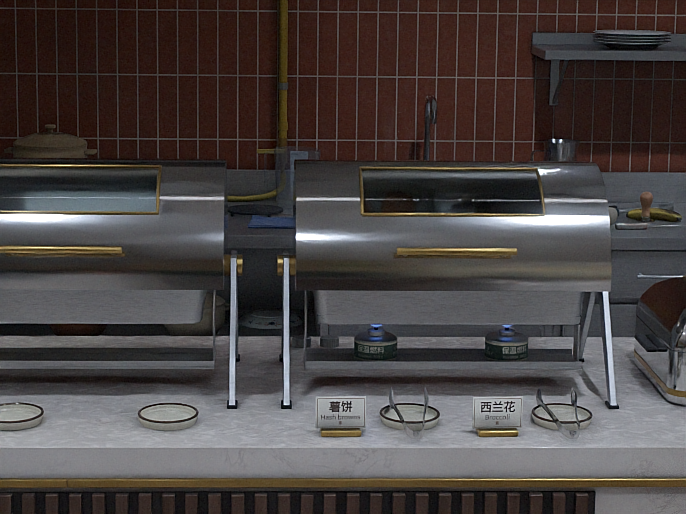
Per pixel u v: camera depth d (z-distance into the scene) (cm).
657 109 588.9
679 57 557.9
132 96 580.8
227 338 386.7
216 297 550.9
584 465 308.9
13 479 304.0
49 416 323.3
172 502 304.7
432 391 344.3
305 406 332.3
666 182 589.5
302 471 307.0
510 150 589.3
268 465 306.5
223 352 373.9
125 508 304.6
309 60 581.1
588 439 312.9
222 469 306.3
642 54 557.2
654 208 554.2
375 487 308.1
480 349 356.2
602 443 310.6
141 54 578.4
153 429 315.5
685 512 311.3
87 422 319.7
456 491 308.6
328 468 307.1
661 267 525.9
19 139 545.1
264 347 378.8
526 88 585.8
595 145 590.2
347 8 578.5
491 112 586.7
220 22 577.6
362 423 314.1
